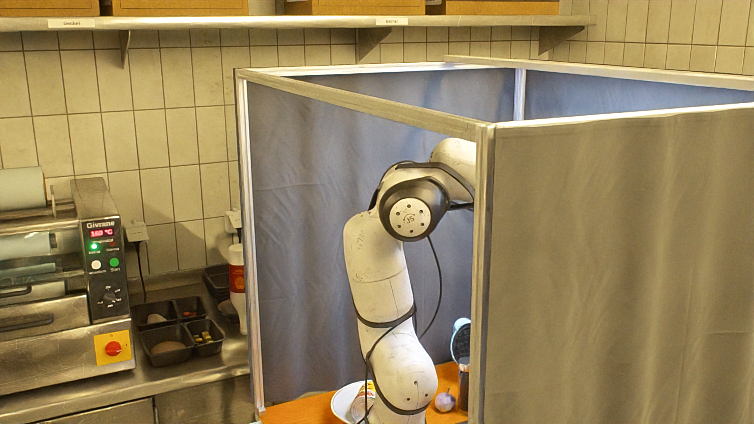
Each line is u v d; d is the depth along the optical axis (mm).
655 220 783
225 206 2573
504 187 698
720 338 905
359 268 1228
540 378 770
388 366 1243
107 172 2364
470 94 1892
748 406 956
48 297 1902
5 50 2148
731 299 891
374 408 1314
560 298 752
